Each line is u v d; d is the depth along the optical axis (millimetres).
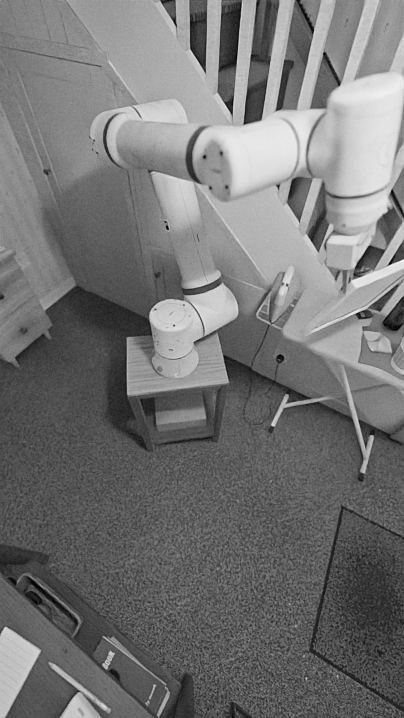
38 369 2091
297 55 1535
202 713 1188
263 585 1424
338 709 1201
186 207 991
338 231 582
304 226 1234
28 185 1900
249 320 1803
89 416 1897
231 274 1609
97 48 1147
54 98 1416
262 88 1416
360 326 1228
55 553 1481
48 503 1608
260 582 1430
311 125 507
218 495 1646
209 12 922
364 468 1720
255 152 475
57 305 2445
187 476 1701
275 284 1306
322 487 1680
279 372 1994
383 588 1420
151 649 1290
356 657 1283
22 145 1734
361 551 1506
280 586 1423
